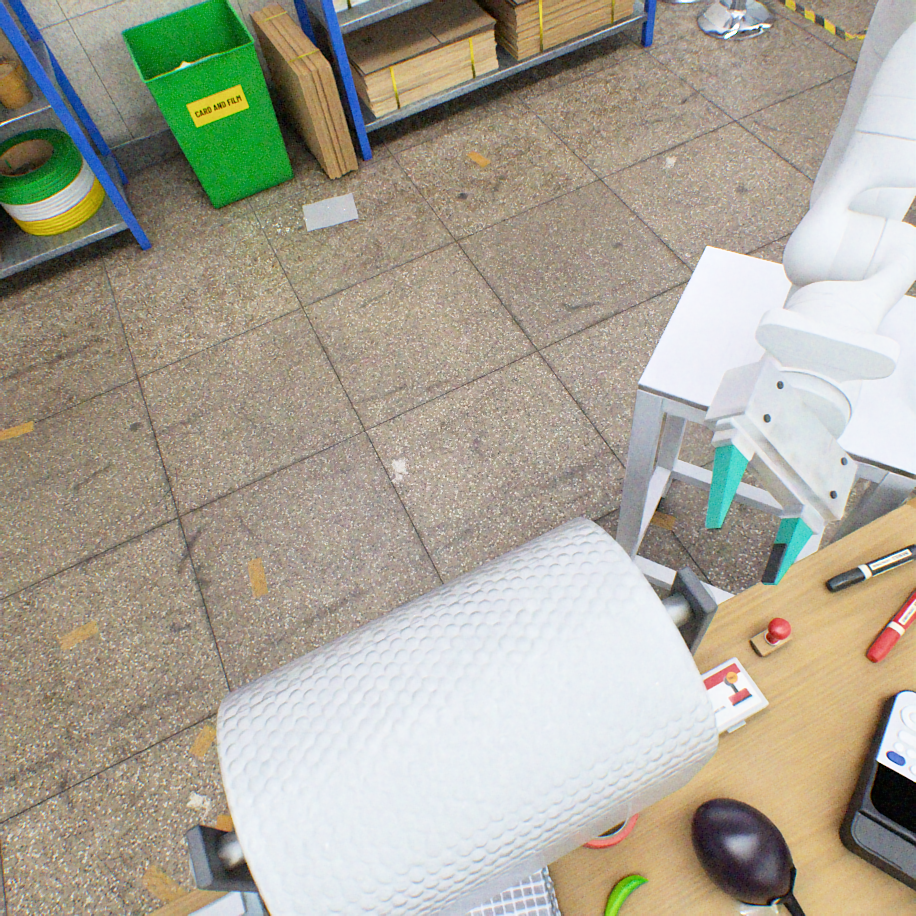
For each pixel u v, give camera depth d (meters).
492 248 2.570
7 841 1.701
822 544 1.848
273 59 2.789
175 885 1.609
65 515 2.177
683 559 1.871
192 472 2.206
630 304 2.354
